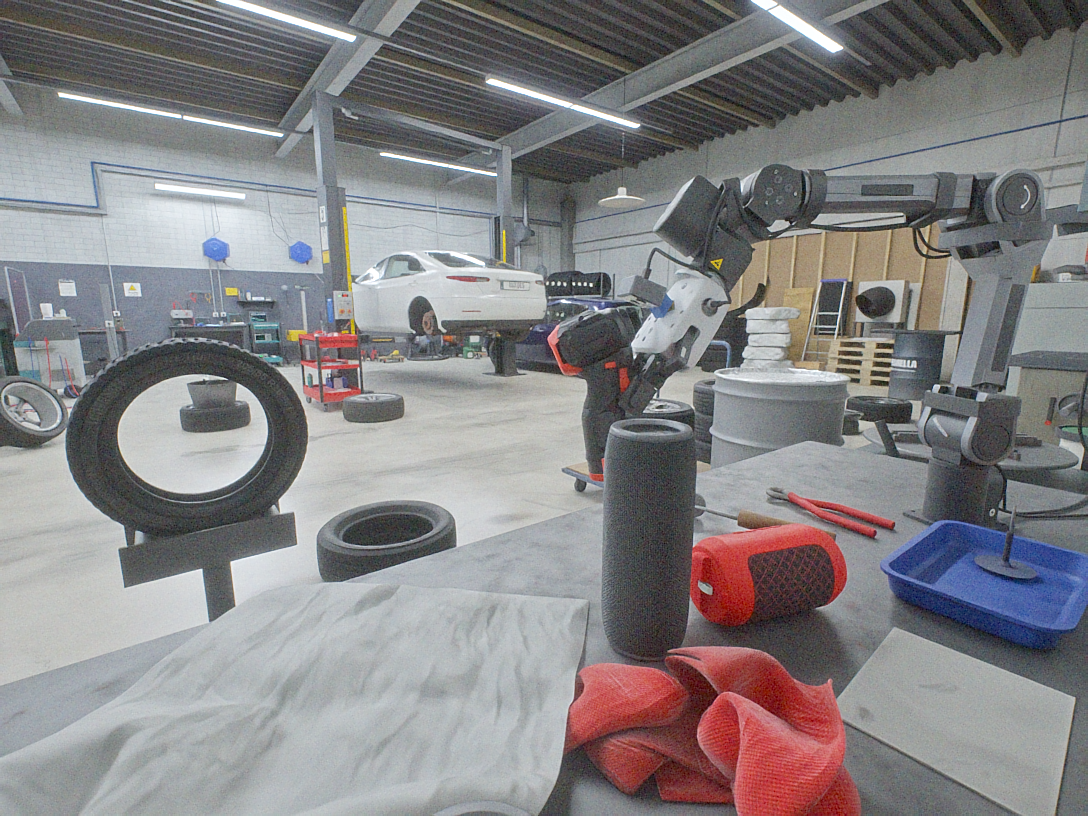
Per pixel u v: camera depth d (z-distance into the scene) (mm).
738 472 914
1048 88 7407
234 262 10846
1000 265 616
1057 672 408
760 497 791
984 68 7929
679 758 309
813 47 7678
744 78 8590
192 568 1572
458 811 226
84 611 2062
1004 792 304
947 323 8499
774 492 775
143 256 9939
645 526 394
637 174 13588
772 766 252
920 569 564
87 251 9451
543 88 7619
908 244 8940
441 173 13275
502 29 7082
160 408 6385
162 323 10266
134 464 4045
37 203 8975
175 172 10007
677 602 411
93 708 371
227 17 6790
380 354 12469
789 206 576
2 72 7997
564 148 12058
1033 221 583
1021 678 399
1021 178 576
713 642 445
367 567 2120
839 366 8479
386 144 11983
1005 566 556
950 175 590
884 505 758
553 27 7180
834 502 770
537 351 9977
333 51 7406
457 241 13816
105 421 1441
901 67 8287
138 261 9905
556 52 7894
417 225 13094
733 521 701
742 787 254
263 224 11062
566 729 334
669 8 6609
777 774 249
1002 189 577
